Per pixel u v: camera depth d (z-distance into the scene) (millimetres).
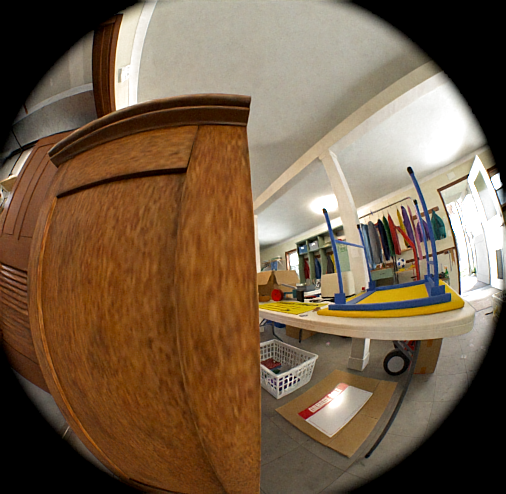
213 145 170
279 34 283
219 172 159
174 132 168
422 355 332
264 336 2195
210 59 512
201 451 66
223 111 163
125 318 112
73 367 63
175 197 153
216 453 64
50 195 103
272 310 823
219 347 115
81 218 123
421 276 1477
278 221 3820
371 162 1503
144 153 152
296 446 249
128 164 144
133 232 135
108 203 136
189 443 71
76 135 101
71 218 118
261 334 2308
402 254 1943
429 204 1293
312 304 849
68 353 68
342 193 1187
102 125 120
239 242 142
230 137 179
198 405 92
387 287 645
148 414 78
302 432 343
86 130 107
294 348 1131
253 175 2087
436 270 199
